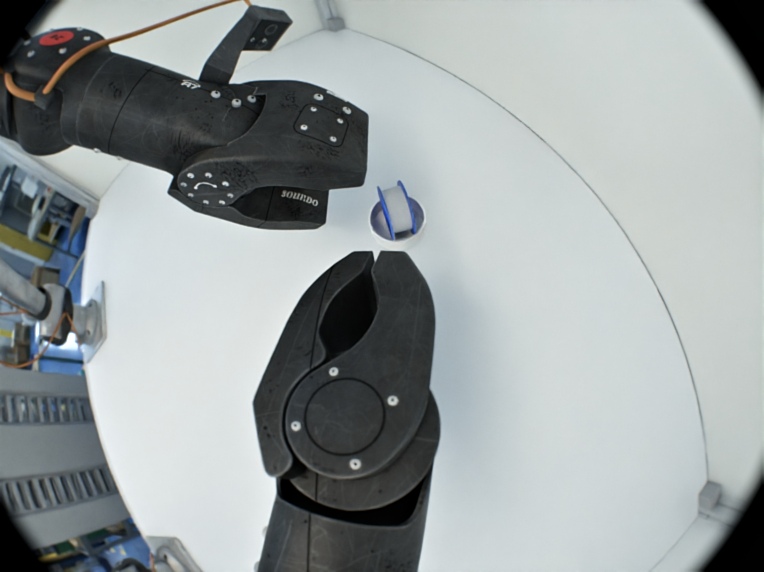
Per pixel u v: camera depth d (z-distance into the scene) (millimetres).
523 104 260
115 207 417
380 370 84
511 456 188
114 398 271
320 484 68
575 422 183
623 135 153
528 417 196
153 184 390
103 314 317
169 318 286
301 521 56
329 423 73
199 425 239
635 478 137
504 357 216
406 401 75
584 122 192
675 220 137
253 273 279
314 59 415
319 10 415
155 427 246
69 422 354
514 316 225
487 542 160
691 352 149
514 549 149
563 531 142
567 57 148
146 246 337
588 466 164
